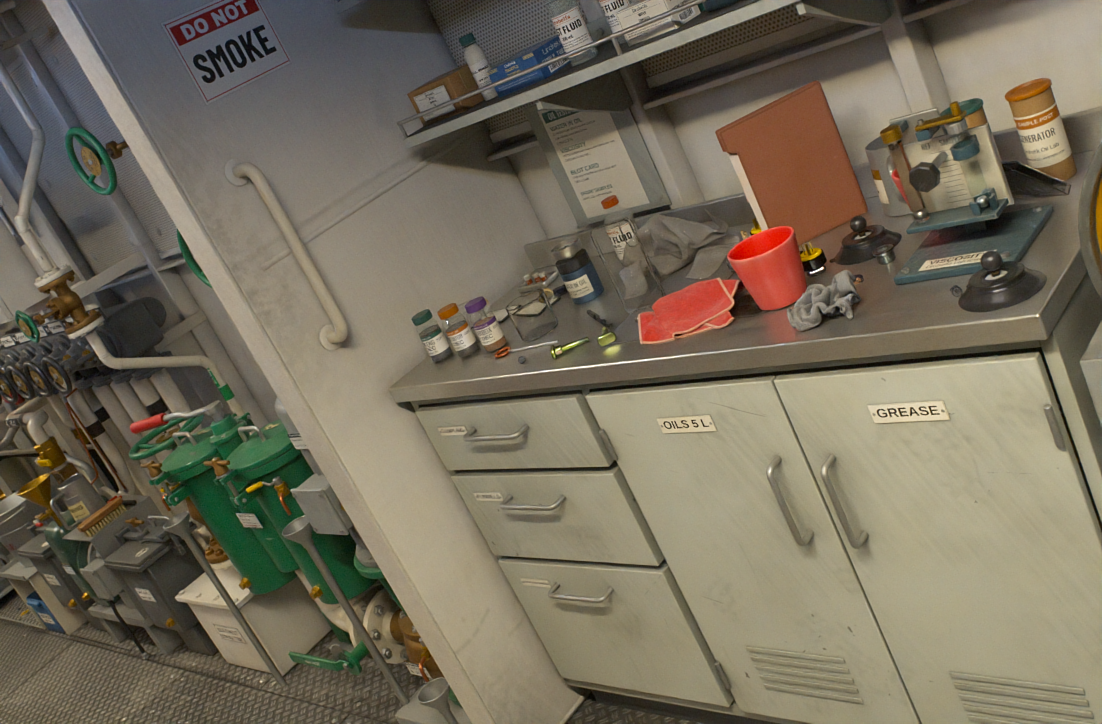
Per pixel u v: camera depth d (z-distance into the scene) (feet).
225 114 6.780
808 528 5.671
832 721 6.395
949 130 4.693
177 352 12.503
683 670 7.047
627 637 7.240
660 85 7.195
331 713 9.947
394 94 7.684
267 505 9.000
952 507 5.030
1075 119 5.395
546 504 6.995
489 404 6.816
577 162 7.645
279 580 10.086
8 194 11.396
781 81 6.647
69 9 6.203
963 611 5.326
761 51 6.623
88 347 11.515
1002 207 4.789
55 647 14.617
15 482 17.601
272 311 6.881
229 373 12.856
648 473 6.218
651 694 7.544
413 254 7.673
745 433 5.584
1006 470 4.745
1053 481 4.632
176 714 11.318
